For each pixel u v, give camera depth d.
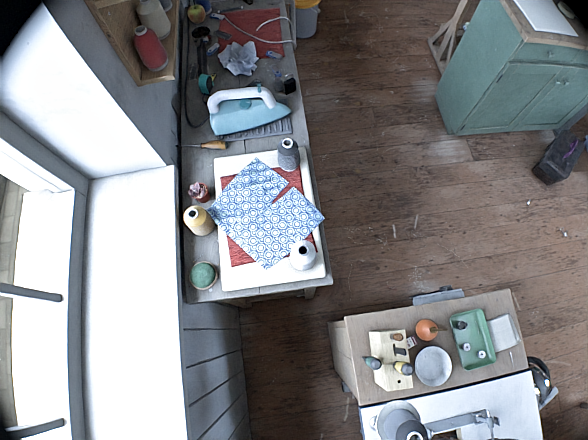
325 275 0.897
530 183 1.979
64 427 0.681
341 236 1.878
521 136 2.083
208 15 1.233
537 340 1.698
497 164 2.017
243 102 0.987
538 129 1.997
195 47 1.179
